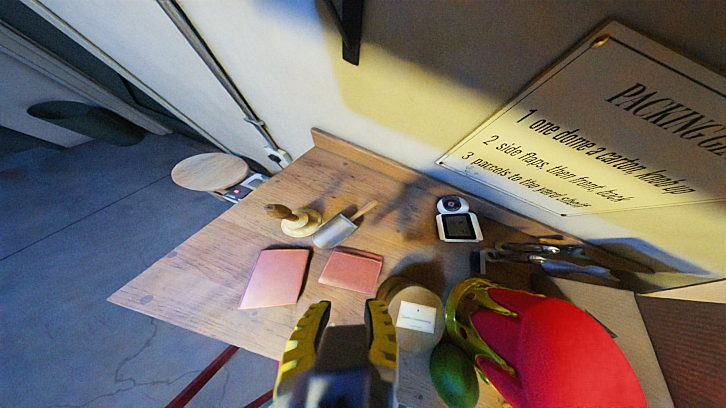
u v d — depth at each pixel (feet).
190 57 0.996
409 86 0.678
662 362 0.638
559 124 0.595
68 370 1.952
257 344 0.702
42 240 2.446
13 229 2.431
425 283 1.010
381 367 0.256
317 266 0.912
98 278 2.389
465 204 1.132
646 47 0.382
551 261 1.273
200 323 0.692
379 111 0.854
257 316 0.747
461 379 0.652
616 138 0.571
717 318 0.564
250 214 0.965
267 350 0.700
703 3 0.321
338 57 0.674
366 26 0.546
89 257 2.476
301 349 0.290
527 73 0.509
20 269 2.254
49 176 2.862
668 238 0.945
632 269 1.351
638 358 0.685
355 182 1.277
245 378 2.250
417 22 0.492
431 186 1.287
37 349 1.972
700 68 0.382
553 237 1.335
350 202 1.174
